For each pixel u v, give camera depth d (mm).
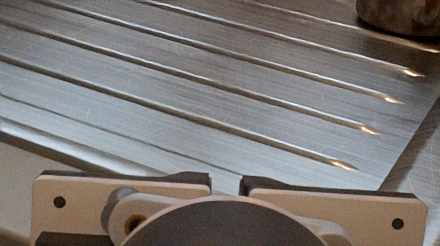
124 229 193
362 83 557
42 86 520
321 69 570
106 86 521
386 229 212
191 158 450
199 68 558
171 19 624
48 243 204
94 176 215
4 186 420
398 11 613
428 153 473
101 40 584
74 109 499
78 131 465
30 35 582
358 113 521
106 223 199
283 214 183
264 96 525
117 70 547
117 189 209
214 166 445
